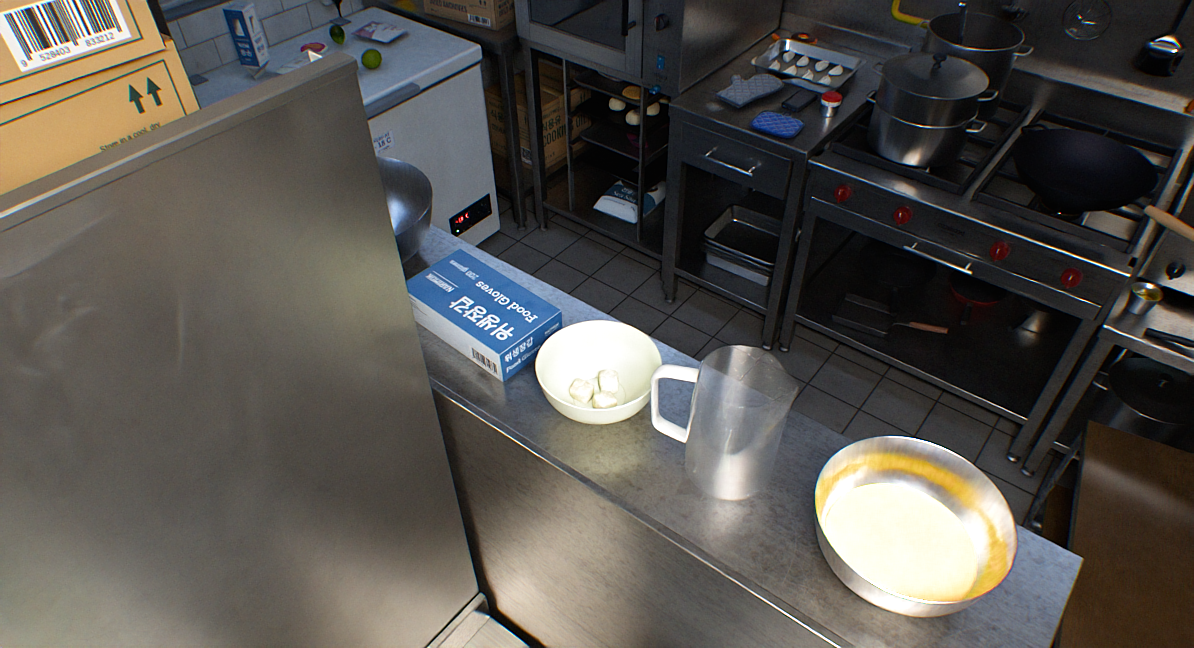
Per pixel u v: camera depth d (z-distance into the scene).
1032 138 2.258
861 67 2.760
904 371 2.914
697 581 0.827
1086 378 2.251
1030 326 2.761
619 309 3.155
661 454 0.930
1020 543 0.846
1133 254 2.061
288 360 0.742
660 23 2.471
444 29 3.038
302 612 0.925
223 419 0.710
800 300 2.814
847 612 0.790
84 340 0.577
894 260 3.049
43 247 0.527
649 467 0.916
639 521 0.831
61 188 0.517
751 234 3.084
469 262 1.105
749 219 3.110
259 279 0.677
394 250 0.791
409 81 2.701
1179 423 2.265
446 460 1.032
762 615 0.784
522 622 1.265
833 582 0.813
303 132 0.649
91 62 0.672
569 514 0.927
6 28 0.618
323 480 0.855
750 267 2.936
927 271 2.982
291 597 0.897
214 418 0.702
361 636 1.050
